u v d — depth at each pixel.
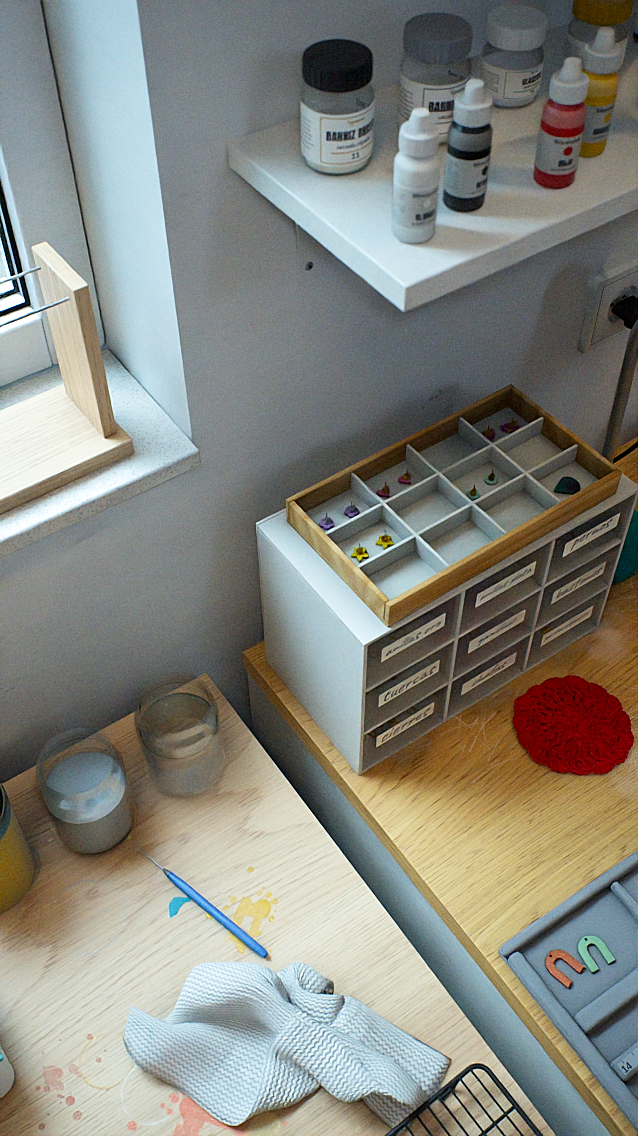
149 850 0.928
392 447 0.925
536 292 1.016
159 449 0.867
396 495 0.894
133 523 0.899
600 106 0.674
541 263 0.992
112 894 0.904
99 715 1.043
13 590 0.868
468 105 0.615
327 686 0.936
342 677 0.896
